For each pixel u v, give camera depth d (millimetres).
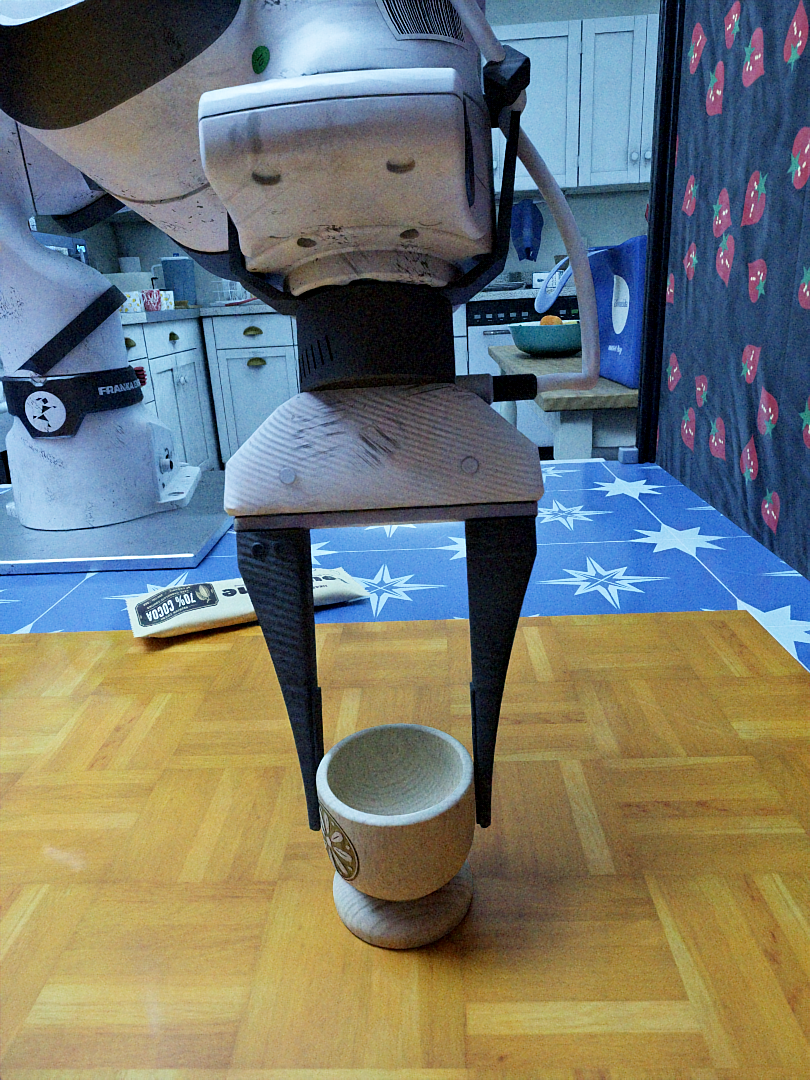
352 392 236
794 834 271
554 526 638
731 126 594
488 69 216
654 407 815
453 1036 205
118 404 666
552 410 1238
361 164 166
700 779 304
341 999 217
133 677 414
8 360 636
